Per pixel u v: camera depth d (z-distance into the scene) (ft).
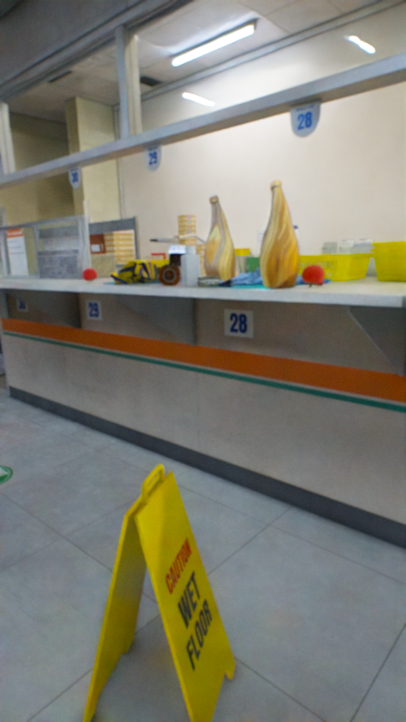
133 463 8.182
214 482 7.397
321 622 4.541
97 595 5.014
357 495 5.903
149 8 8.772
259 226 19.155
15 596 5.043
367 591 4.929
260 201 18.892
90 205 22.659
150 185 22.984
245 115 7.821
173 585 3.328
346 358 5.642
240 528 6.137
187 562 3.617
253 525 6.194
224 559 5.528
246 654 4.210
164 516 3.419
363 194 16.047
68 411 10.473
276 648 4.262
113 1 9.322
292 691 3.841
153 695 3.850
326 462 6.122
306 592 4.947
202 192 20.843
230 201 19.900
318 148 16.817
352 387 5.660
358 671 4.001
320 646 4.267
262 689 3.868
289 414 6.376
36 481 7.646
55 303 8.975
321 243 17.448
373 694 3.790
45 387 11.023
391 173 15.302
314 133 16.810
